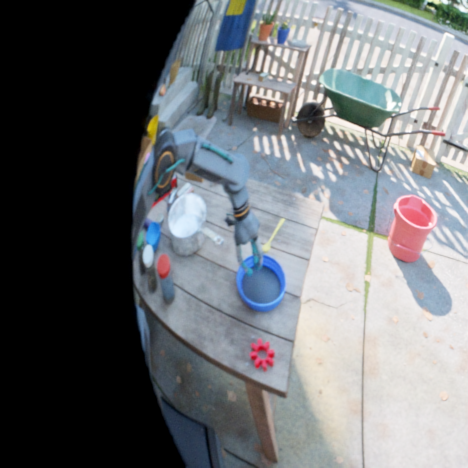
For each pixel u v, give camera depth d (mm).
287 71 3052
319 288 2007
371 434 1536
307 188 2580
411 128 3815
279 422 1295
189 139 443
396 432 1614
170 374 916
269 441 993
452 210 3391
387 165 3416
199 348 608
